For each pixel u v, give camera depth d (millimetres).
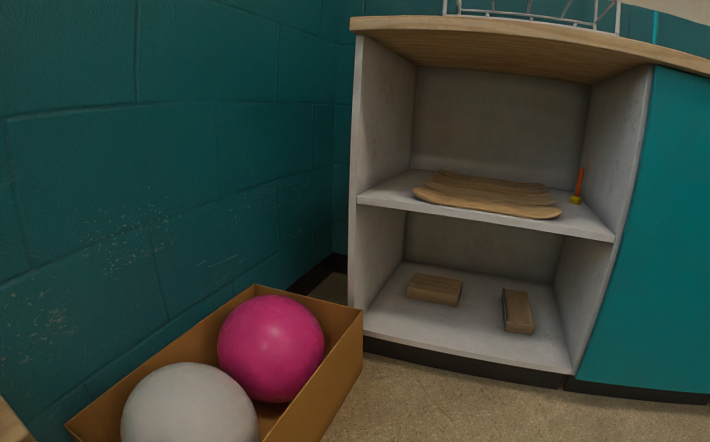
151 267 595
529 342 895
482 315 1015
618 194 673
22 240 335
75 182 411
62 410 399
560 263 1162
